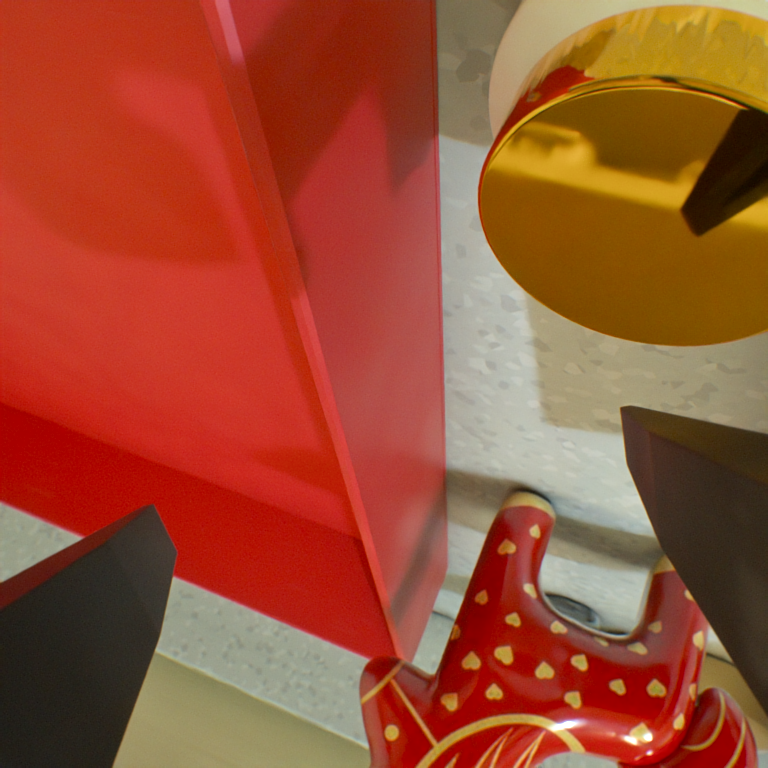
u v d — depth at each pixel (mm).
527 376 240
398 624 328
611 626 411
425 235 185
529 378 240
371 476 206
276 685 520
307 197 117
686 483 84
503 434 278
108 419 451
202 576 445
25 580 90
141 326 317
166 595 113
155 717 557
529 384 243
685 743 264
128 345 341
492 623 273
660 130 91
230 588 440
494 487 320
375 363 178
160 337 319
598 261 114
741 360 194
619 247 110
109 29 180
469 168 176
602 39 95
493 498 330
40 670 85
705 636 277
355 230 140
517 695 260
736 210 96
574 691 260
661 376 212
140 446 472
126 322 320
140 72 188
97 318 329
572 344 217
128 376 375
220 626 544
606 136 95
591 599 388
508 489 316
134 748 547
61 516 473
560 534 334
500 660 266
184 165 213
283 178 108
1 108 225
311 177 116
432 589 400
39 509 477
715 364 199
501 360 238
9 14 189
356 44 117
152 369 354
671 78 86
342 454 179
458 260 206
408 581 318
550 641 268
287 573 442
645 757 258
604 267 114
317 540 451
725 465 73
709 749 262
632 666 264
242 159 200
